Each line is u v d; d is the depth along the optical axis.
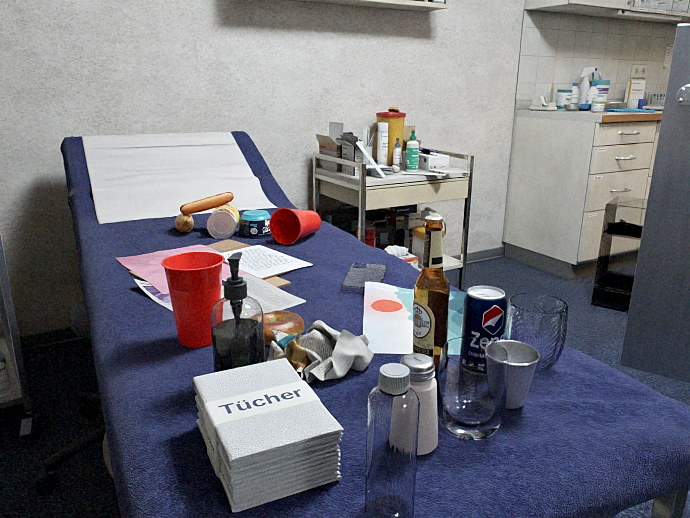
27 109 2.089
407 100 2.924
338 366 0.790
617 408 0.728
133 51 2.217
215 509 0.555
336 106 2.727
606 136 2.912
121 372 0.817
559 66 3.400
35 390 1.994
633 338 1.683
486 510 0.560
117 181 1.859
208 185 1.931
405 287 1.159
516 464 0.625
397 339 0.925
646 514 1.444
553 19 3.276
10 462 1.619
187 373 0.810
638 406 0.730
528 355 0.740
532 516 0.568
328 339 0.837
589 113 2.944
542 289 3.014
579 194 3.013
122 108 2.251
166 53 2.279
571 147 3.014
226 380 0.661
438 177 2.526
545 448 0.648
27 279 2.240
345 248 1.425
